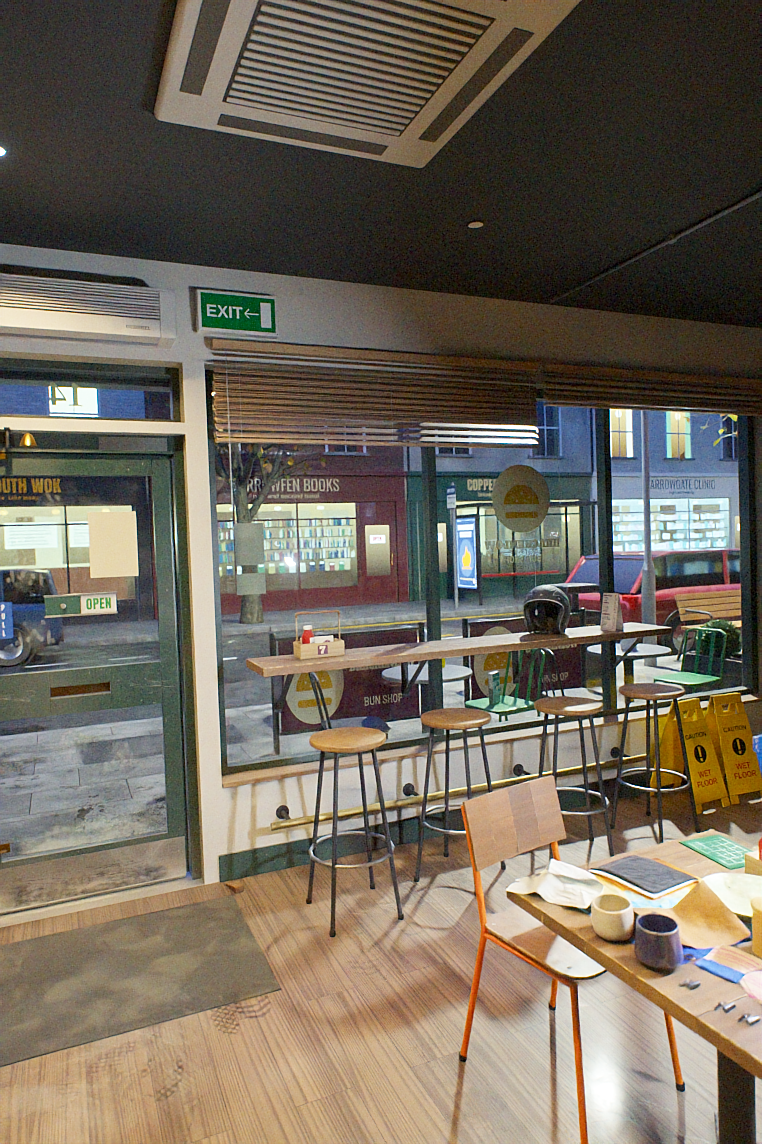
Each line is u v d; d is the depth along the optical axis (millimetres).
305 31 1835
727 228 3236
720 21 1919
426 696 4893
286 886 3457
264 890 3424
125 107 2200
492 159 2577
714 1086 2119
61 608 3345
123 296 3132
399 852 3791
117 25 1856
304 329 3652
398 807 3893
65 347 3231
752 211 3072
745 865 1755
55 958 2900
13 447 3225
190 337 3438
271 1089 2168
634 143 2504
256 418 3538
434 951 2866
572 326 4278
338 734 3218
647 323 4494
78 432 3296
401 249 3342
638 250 3452
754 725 4900
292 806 3667
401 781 3898
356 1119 2044
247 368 3596
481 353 4045
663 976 1398
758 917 1451
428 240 3252
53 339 3180
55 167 2528
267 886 3463
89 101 2165
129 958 2882
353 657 3486
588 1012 2468
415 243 3280
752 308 4420
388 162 2572
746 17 1907
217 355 3438
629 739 4490
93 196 2744
